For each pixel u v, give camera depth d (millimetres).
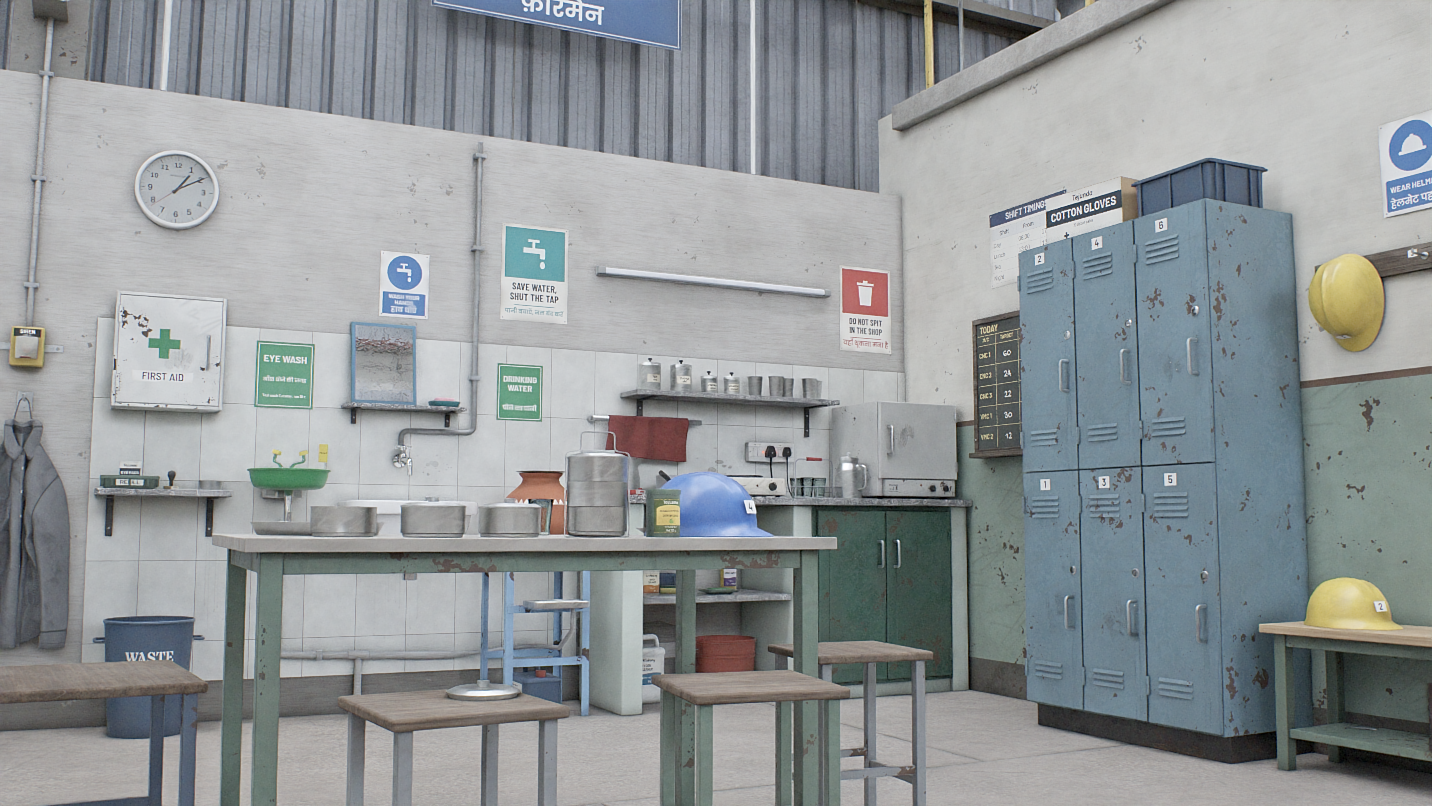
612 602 4893
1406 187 3734
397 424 4950
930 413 5584
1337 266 3801
